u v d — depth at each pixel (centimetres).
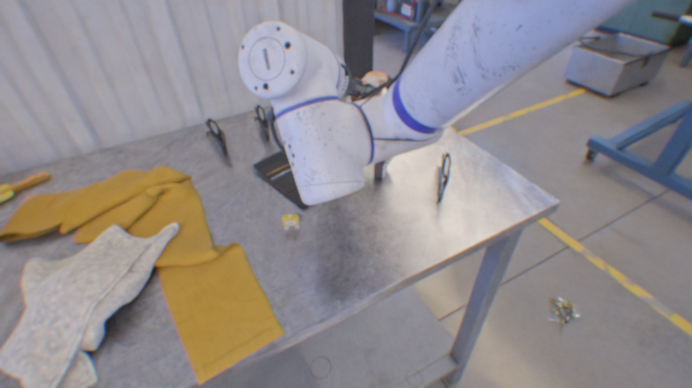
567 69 309.7
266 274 61.7
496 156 237.1
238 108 107.5
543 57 32.1
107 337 53.9
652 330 144.8
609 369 134.0
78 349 50.4
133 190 74.5
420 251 64.4
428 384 115.4
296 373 118.9
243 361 51.0
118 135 95.8
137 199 72.8
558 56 361.7
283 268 62.5
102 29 81.7
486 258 88.9
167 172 78.1
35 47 76.4
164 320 55.7
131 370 50.1
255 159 87.4
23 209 73.8
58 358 49.1
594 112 276.2
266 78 47.6
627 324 147.1
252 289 59.2
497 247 84.0
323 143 50.2
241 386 116.4
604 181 214.8
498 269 87.7
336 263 63.0
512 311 153.0
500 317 151.1
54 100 83.3
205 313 56.1
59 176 84.6
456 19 35.3
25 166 89.7
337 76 57.6
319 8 102.2
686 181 189.1
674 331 144.2
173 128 101.7
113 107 91.0
